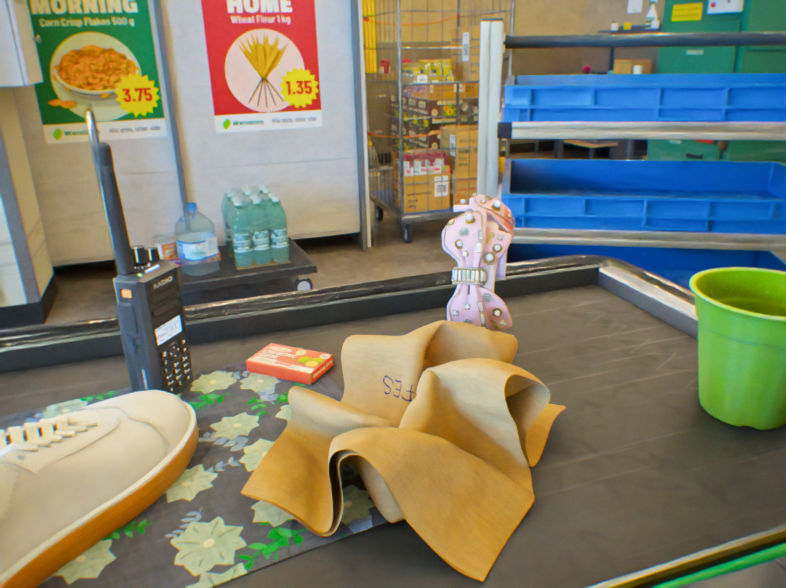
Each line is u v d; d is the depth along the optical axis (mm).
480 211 604
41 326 705
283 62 3438
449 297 801
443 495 417
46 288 3121
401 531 431
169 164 3431
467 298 582
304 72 3491
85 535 412
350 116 3654
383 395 527
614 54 6637
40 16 3018
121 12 3119
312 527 424
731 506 446
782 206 1080
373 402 538
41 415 577
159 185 3451
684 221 1117
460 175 4017
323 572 399
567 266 887
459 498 424
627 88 1054
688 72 4779
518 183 1511
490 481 440
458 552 402
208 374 644
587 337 708
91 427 449
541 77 1417
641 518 438
